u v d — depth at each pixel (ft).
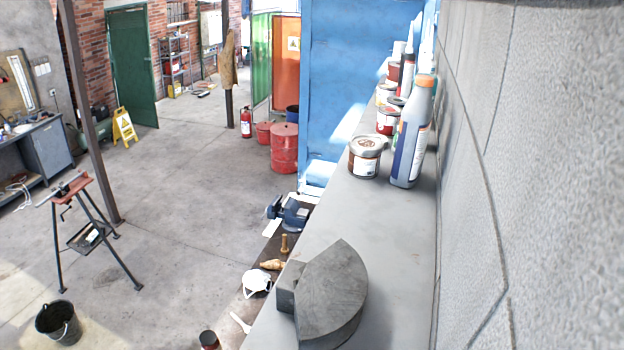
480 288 0.883
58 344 6.297
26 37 10.871
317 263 1.491
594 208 0.396
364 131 3.179
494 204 0.981
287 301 1.399
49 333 5.705
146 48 14.642
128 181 12.645
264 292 5.062
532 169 0.685
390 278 1.649
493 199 1.003
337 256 1.532
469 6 1.833
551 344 0.421
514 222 0.746
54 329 6.393
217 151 14.992
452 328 1.051
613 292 0.327
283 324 1.403
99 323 7.015
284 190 12.542
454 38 2.533
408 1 8.066
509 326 0.601
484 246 0.954
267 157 14.643
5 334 6.367
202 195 12.070
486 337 0.714
